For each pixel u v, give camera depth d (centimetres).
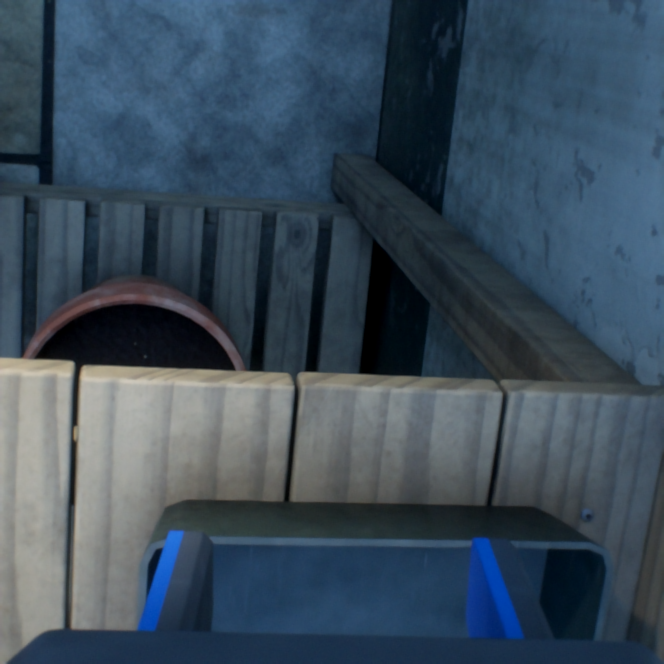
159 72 132.9
